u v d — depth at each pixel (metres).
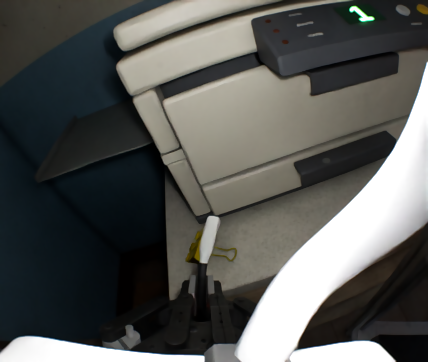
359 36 0.164
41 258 0.666
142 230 1.098
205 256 0.206
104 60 0.589
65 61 0.562
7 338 0.418
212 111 0.242
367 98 0.256
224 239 0.343
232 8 0.192
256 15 0.192
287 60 0.173
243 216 0.362
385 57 0.195
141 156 0.830
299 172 0.297
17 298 0.510
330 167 0.289
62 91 0.617
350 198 0.321
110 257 1.091
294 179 0.329
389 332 0.579
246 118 0.254
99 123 0.464
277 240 0.315
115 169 0.846
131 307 1.090
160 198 0.980
